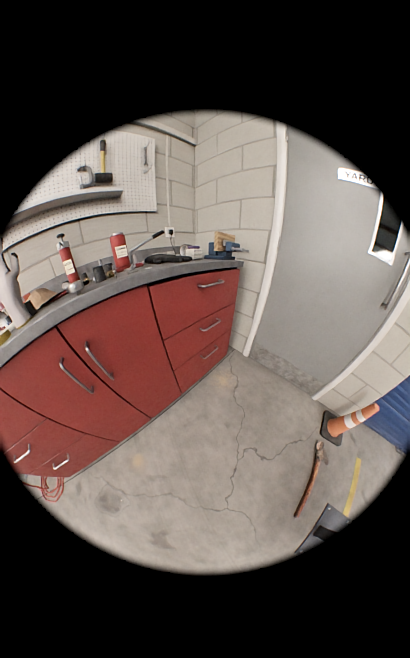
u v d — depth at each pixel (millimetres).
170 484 426
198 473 492
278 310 762
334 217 223
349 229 203
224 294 633
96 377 298
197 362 771
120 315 293
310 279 505
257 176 307
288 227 425
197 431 703
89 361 264
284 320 763
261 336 982
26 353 105
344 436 470
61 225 208
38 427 129
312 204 256
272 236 510
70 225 247
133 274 265
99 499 231
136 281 270
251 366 1129
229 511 300
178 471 495
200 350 727
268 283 706
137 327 354
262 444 608
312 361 713
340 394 586
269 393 902
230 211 570
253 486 406
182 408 828
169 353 532
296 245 458
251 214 506
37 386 137
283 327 793
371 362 350
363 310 328
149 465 500
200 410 820
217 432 697
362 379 419
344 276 347
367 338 349
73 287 156
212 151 266
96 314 237
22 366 97
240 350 1257
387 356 250
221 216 632
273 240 522
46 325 133
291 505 251
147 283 326
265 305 819
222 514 288
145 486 391
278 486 374
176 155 281
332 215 224
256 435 661
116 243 337
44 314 127
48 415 167
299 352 774
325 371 651
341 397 582
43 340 140
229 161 296
